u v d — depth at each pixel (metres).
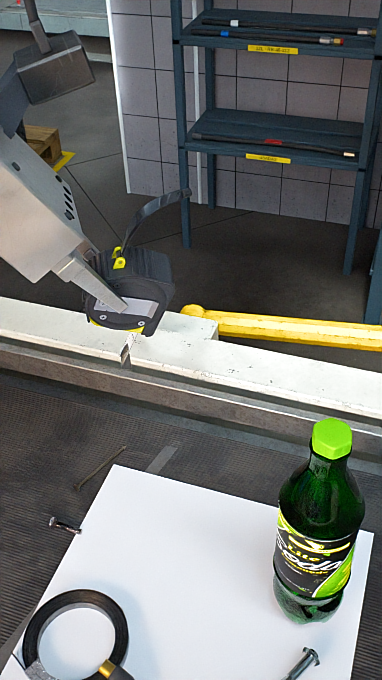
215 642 0.572
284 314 2.387
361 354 2.217
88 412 0.780
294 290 2.491
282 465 0.712
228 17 2.302
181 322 0.843
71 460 0.728
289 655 0.562
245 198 2.904
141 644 0.573
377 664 0.555
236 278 2.560
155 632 0.581
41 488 0.701
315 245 2.710
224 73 2.580
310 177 2.739
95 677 0.544
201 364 0.759
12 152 0.427
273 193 2.843
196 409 0.758
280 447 0.759
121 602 0.602
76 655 0.568
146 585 0.614
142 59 2.655
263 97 2.590
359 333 0.794
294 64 2.470
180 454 0.728
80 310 2.445
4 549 0.648
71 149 3.454
